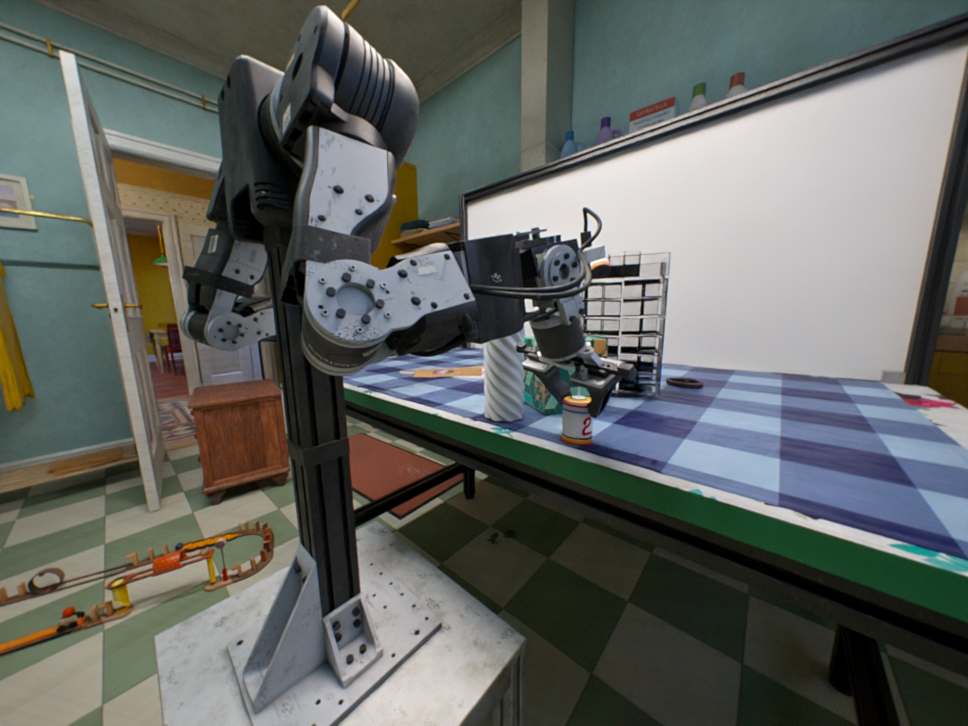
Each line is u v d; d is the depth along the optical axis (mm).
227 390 1873
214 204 458
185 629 541
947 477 335
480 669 472
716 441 436
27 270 1918
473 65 2395
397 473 2021
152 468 1651
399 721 414
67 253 2020
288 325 405
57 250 1991
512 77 2215
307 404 424
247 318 505
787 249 840
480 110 2421
